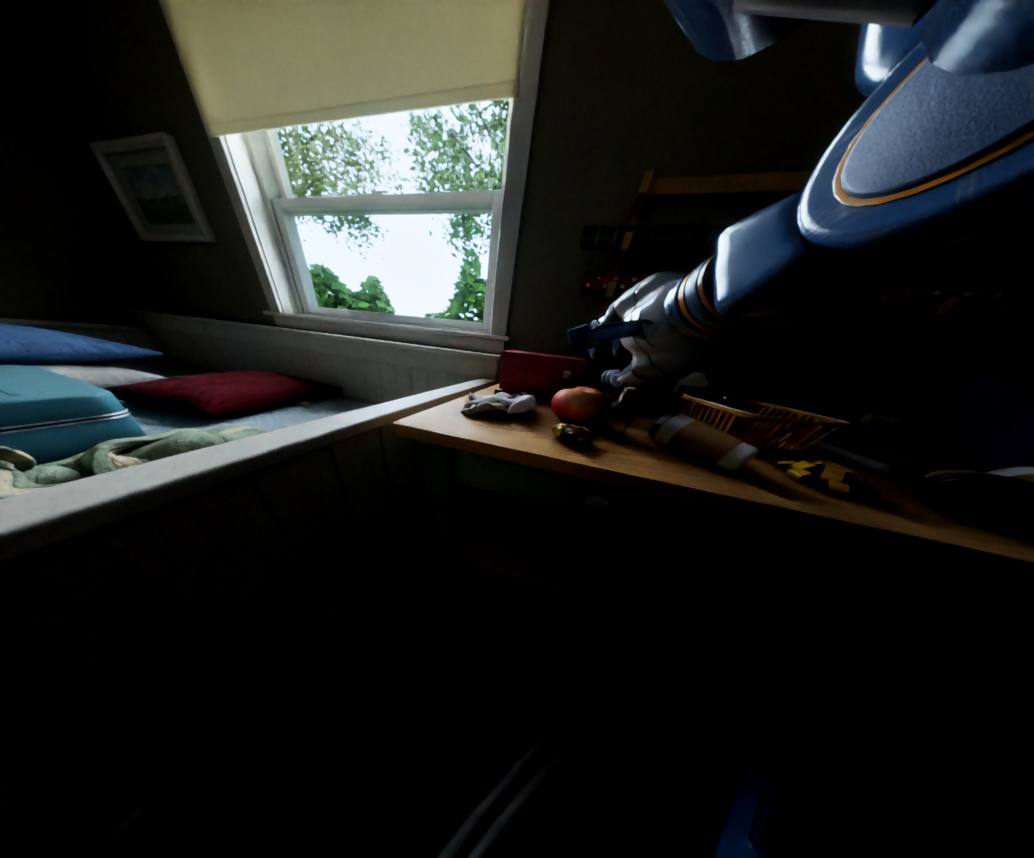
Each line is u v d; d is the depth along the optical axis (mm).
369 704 443
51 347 645
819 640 471
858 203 65
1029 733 315
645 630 615
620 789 237
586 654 552
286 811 339
